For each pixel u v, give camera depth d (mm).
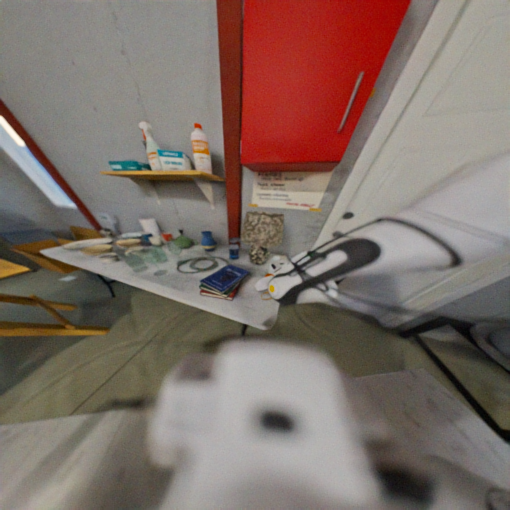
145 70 590
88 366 751
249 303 512
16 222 1572
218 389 62
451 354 925
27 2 576
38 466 197
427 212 132
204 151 602
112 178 1068
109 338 900
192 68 539
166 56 542
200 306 502
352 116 384
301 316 1163
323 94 377
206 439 52
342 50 326
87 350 826
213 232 1080
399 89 415
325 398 58
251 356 71
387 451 80
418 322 978
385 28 294
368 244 157
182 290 562
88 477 191
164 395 101
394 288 967
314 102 391
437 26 343
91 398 636
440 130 495
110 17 525
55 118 892
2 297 795
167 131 717
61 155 1091
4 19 640
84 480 189
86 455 207
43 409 597
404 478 67
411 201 642
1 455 203
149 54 554
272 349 74
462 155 513
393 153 567
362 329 1073
